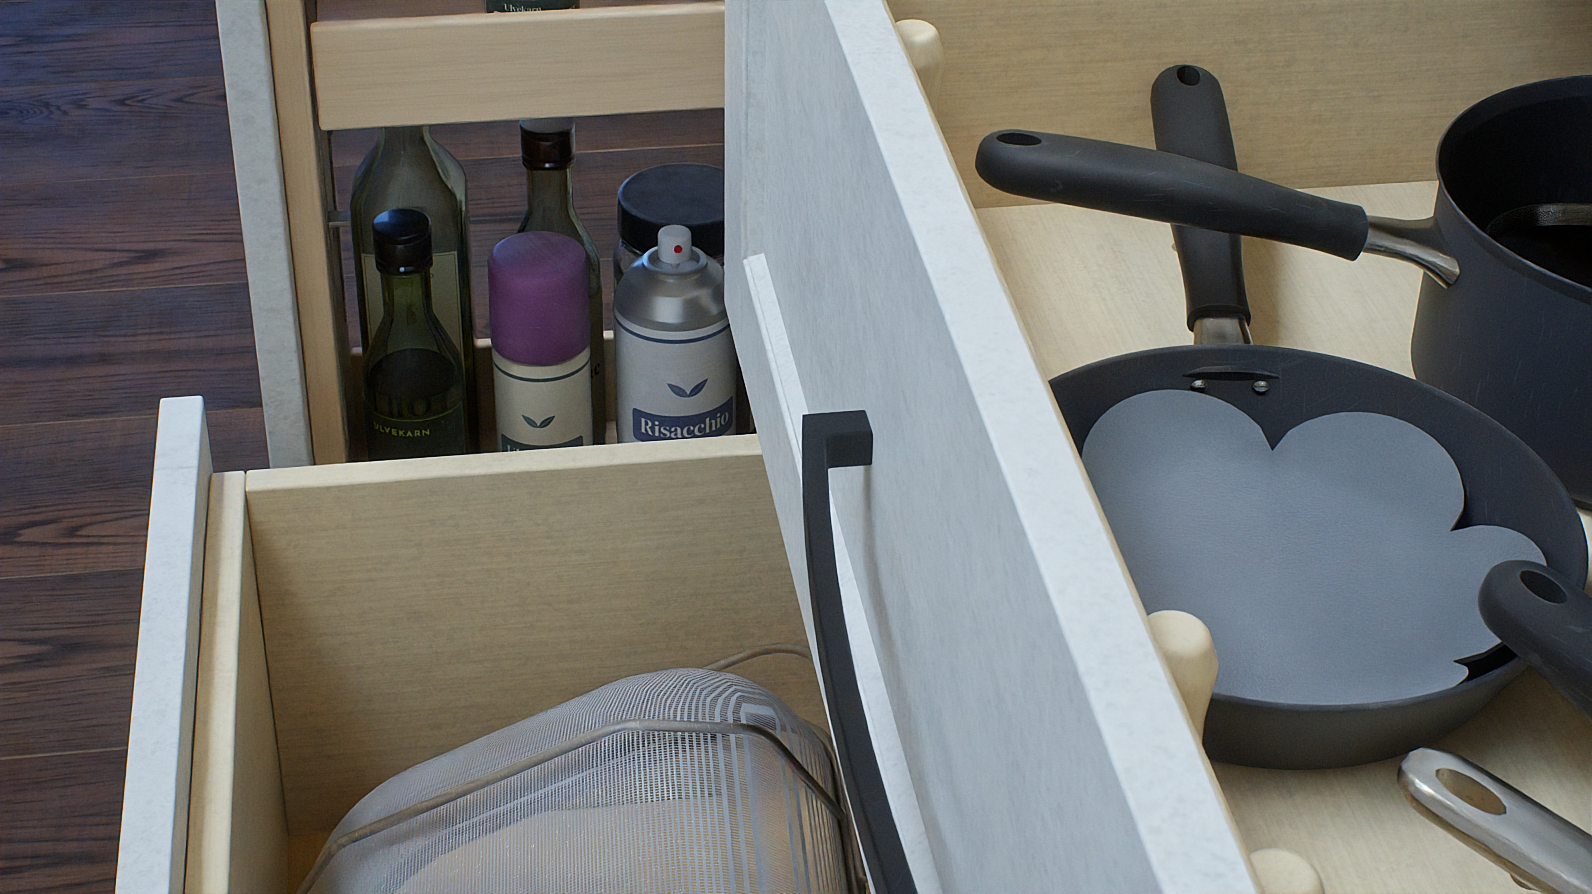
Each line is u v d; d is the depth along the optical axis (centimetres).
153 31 240.9
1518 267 91.9
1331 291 107.9
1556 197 106.3
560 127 136.8
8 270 204.7
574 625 122.8
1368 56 112.2
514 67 119.7
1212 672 71.4
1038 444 62.3
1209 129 104.1
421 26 117.9
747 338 110.3
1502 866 67.9
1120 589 57.6
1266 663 84.6
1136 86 111.2
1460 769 69.6
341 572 119.0
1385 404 94.4
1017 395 64.0
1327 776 82.8
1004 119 111.2
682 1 129.1
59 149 221.5
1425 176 116.1
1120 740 53.4
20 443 184.8
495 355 132.2
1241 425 95.1
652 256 132.6
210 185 216.7
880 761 83.8
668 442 119.4
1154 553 89.5
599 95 121.2
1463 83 113.7
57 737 158.7
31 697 161.8
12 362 193.6
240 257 207.0
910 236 71.1
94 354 194.7
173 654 101.3
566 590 121.6
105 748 158.0
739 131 107.8
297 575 118.8
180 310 200.1
